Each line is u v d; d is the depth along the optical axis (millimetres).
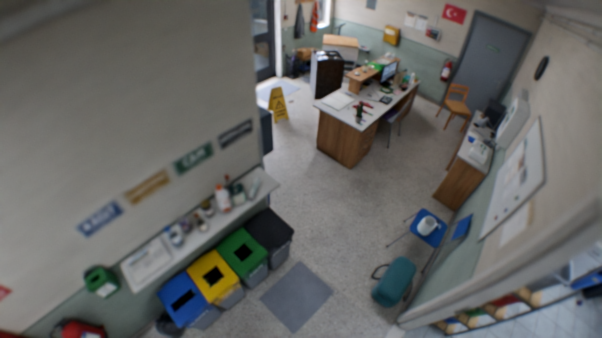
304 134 3935
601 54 586
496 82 3471
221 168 1584
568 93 951
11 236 694
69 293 1071
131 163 1062
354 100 3292
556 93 1151
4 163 587
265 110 1943
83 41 638
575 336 1417
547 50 1683
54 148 735
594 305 1567
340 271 2391
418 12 3897
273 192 3130
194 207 1585
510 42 2910
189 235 1461
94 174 932
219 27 1018
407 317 1791
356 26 5107
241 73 1276
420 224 2160
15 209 679
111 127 896
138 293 1578
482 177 2304
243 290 2264
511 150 1775
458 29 3517
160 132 1104
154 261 1302
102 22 652
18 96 545
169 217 1451
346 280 2320
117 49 749
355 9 4850
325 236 2686
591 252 1480
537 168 1045
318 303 2162
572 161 700
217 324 2016
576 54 949
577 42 965
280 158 3557
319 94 4604
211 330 1972
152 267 1274
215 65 1128
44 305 947
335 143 3328
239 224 2153
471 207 2186
